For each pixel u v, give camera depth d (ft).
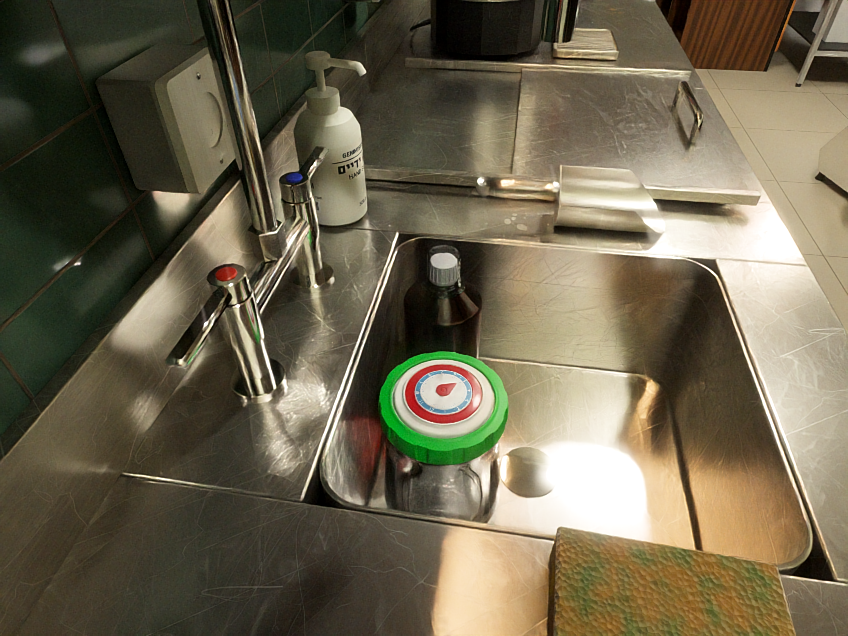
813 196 8.170
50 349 1.204
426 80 3.410
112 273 1.372
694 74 3.522
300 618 1.145
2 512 1.062
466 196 2.414
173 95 1.250
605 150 2.597
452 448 1.549
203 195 1.744
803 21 12.360
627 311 2.268
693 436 2.045
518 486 2.072
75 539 1.263
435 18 3.772
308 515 1.314
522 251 2.159
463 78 3.430
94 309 1.323
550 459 2.158
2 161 1.046
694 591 1.054
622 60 3.736
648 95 3.102
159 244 1.547
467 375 1.724
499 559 1.232
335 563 1.229
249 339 1.452
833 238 7.358
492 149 2.693
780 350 1.704
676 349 2.282
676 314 2.213
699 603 1.038
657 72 3.369
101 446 1.318
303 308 1.870
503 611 1.151
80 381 1.229
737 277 1.975
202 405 1.564
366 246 2.138
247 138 1.358
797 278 1.967
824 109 10.565
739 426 1.681
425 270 2.291
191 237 1.609
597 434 2.251
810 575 1.282
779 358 1.679
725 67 12.212
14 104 1.059
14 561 1.101
